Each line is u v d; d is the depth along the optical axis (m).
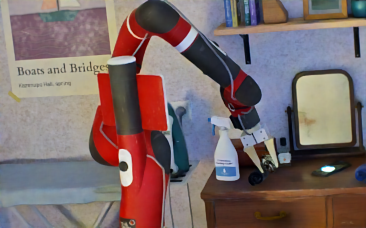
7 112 3.456
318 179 2.848
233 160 2.922
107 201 3.013
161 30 2.468
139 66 2.600
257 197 2.809
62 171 3.252
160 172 2.366
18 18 3.334
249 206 2.839
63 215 3.524
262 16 3.110
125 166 2.339
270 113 3.201
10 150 3.500
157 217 2.376
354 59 3.073
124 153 2.341
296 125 3.085
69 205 3.504
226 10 2.996
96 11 3.250
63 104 3.388
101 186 3.009
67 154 3.443
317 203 2.781
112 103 2.401
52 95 3.387
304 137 3.085
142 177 2.353
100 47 3.287
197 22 3.173
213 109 3.249
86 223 3.508
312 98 3.057
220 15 3.145
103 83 2.405
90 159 3.425
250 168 3.060
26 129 3.456
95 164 3.293
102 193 3.009
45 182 3.132
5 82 3.422
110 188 2.994
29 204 3.068
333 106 3.046
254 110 2.739
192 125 3.286
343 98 3.034
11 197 3.079
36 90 3.398
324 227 2.797
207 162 3.312
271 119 3.207
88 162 3.333
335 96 3.039
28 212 3.559
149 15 2.454
